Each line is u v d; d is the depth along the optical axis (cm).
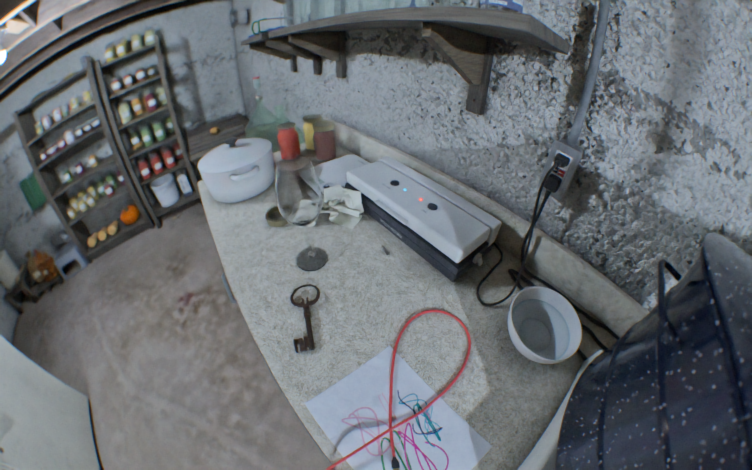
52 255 129.9
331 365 37.9
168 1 98.4
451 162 65.9
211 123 199.0
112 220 176.9
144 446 67.0
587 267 41.4
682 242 24.4
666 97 19.5
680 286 13.2
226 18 155.6
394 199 56.3
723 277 6.9
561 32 29.3
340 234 60.9
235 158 64.5
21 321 81.1
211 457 74.4
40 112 74.7
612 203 35.6
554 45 24.6
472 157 59.7
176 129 160.4
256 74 158.7
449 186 64.7
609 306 38.6
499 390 33.9
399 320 44.4
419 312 45.7
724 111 10.5
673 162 22.4
